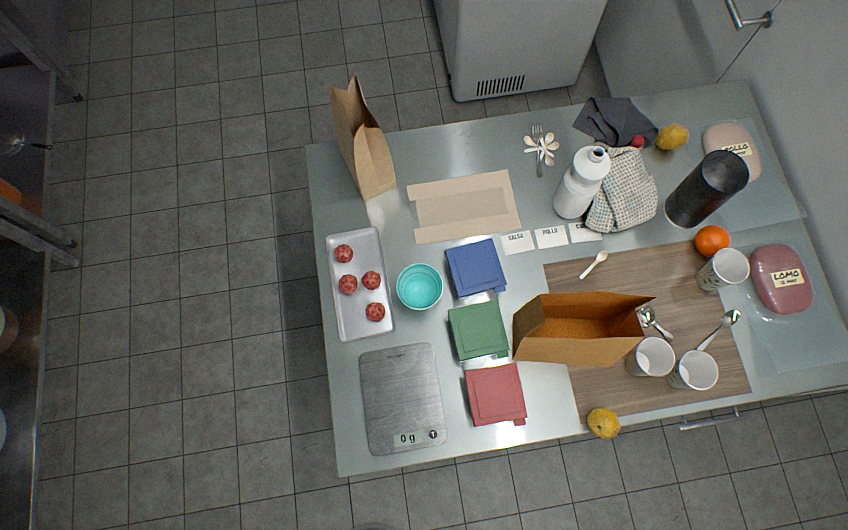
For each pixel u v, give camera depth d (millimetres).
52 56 2330
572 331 1237
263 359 2114
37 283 2001
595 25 2102
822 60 1215
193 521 1936
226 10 2633
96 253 2249
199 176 2358
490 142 1390
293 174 2361
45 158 2138
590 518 1940
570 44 2182
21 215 1949
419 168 1367
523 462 1998
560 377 1207
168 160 2382
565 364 1216
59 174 2360
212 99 2478
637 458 2002
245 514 1944
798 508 1950
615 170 1281
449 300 1261
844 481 1977
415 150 1383
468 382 1145
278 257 2244
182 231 2279
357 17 2621
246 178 2355
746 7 1433
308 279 2215
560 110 1419
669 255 1294
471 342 1169
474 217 1324
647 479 1980
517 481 1978
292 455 2005
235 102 2473
